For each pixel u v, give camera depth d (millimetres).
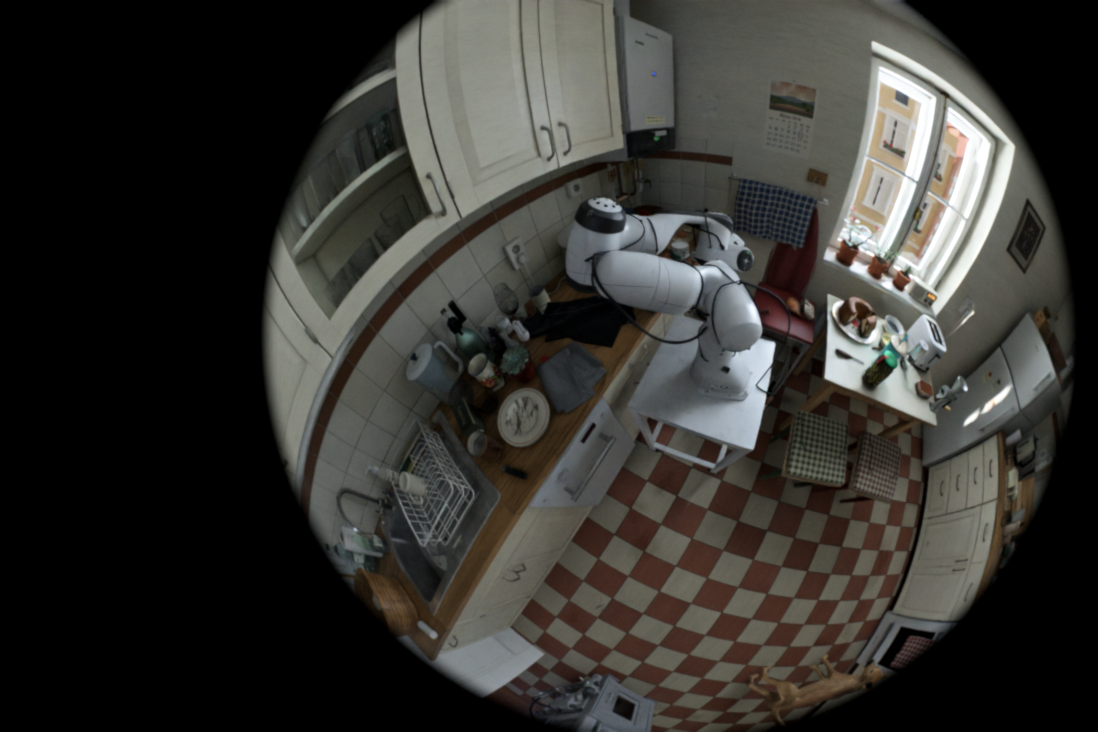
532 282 894
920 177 542
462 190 320
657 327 1011
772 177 970
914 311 947
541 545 634
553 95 361
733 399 728
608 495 1180
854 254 1007
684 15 375
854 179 822
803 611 559
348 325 149
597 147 607
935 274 814
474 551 321
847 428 901
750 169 994
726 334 452
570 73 344
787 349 1482
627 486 1221
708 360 652
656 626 615
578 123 491
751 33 385
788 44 366
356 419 245
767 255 1332
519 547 494
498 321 789
